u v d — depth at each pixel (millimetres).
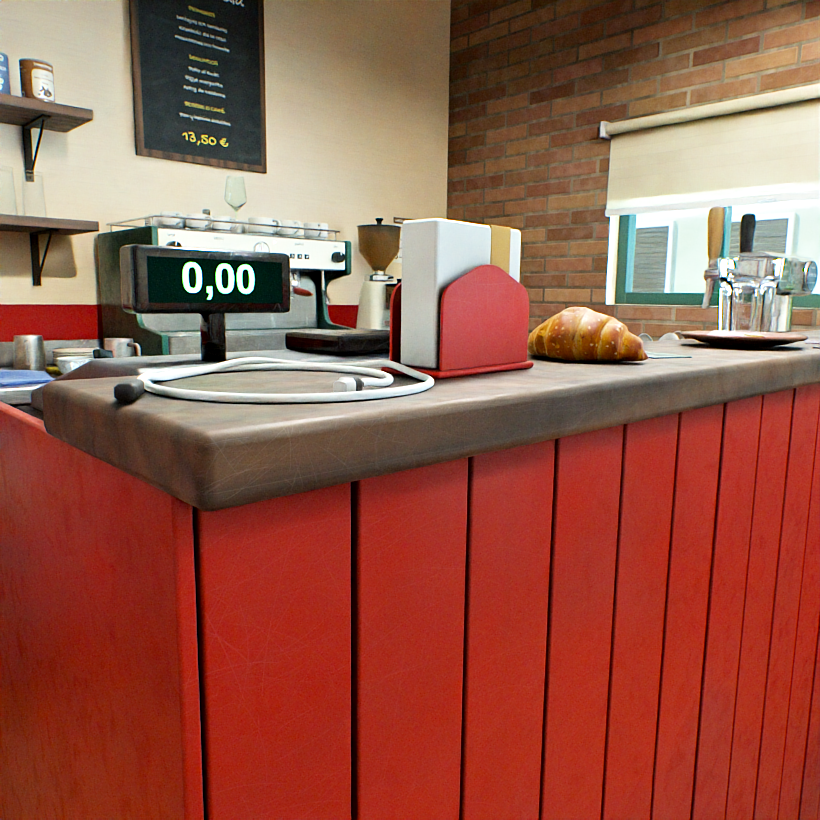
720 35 2494
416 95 3328
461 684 553
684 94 2608
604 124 2792
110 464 420
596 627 685
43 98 2100
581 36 2898
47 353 2352
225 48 2638
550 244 3107
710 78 2533
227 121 2678
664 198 2682
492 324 598
